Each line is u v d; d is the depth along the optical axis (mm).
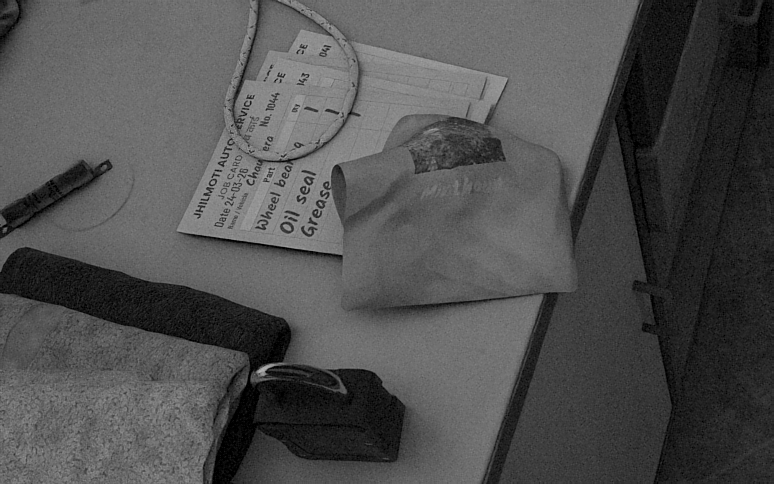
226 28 651
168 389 441
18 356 497
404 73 601
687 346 1304
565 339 666
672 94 786
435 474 468
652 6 651
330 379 413
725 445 1321
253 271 545
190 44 648
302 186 563
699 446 1325
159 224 572
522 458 611
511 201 515
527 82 588
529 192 520
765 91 1623
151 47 652
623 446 957
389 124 577
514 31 612
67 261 546
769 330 1399
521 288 508
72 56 659
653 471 1190
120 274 541
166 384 444
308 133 583
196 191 572
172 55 645
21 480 430
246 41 634
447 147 503
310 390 438
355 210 479
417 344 506
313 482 475
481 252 509
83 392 444
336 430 432
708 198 1421
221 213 561
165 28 660
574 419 732
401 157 489
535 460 643
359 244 486
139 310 522
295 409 435
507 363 493
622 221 779
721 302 1433
